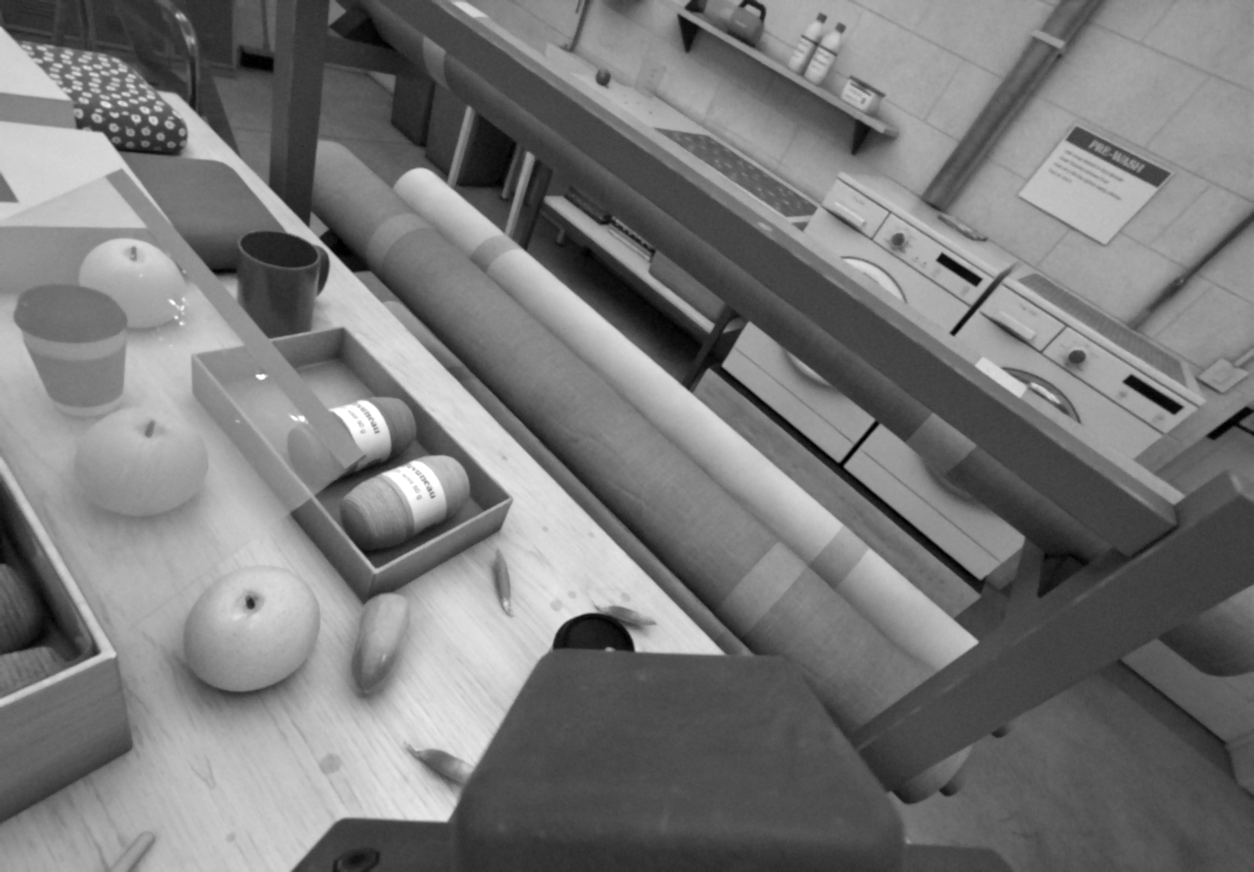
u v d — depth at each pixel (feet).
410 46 2.928
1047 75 6.867
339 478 1.917
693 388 9.394
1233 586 1.329
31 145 2.186
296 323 2.312
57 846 1.135
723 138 9.325
